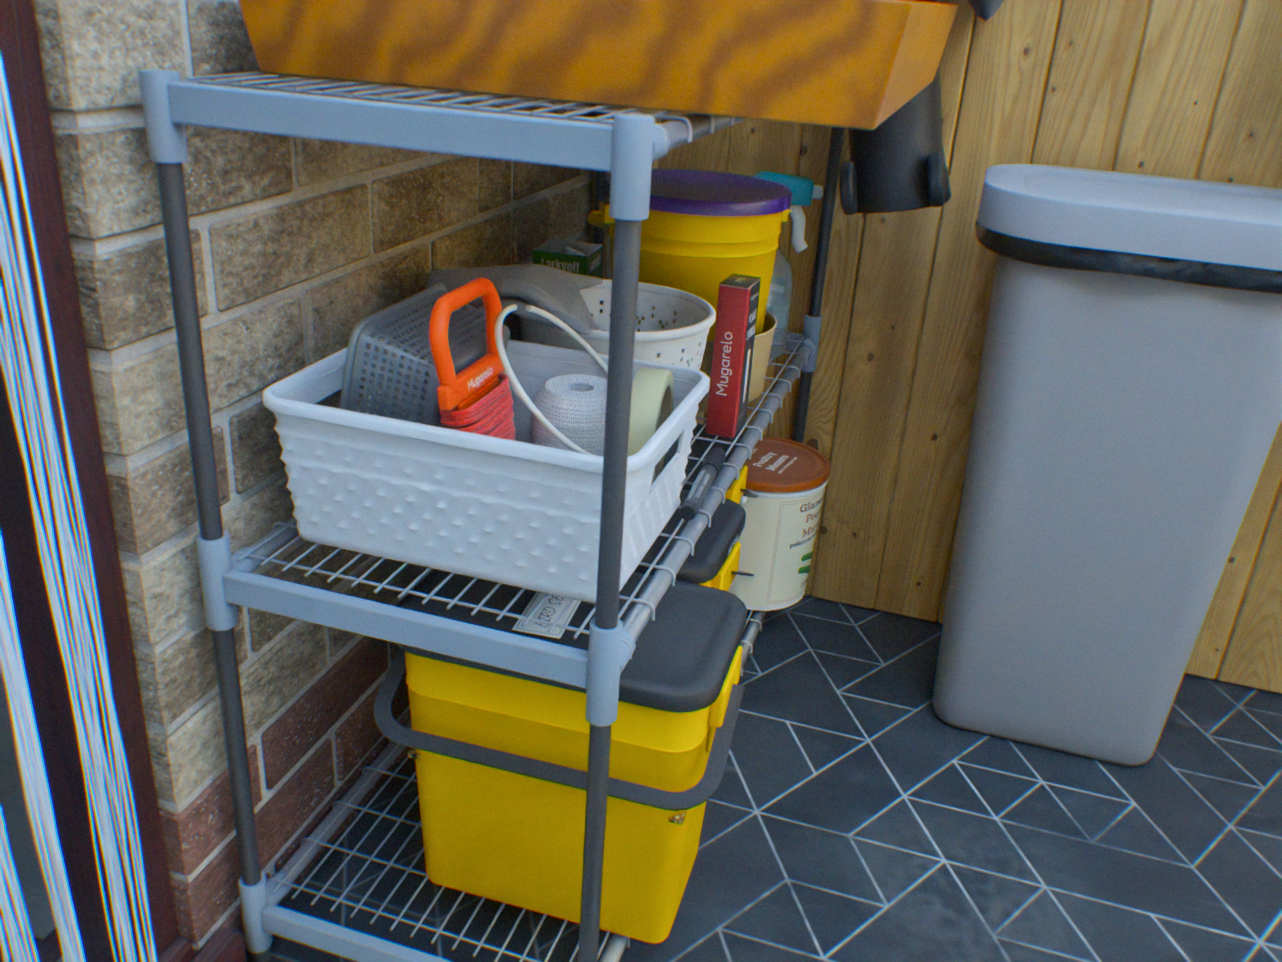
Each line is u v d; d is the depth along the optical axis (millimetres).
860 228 1486
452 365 809
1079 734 1377
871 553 1663
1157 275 1099
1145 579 1265
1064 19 1318
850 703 1474
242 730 919
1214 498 1202
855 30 640
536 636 915
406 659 929
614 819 927
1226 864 1234
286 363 942
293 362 952
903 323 1516
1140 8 1290
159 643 854
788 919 1123
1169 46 1296
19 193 668
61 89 677
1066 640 1328
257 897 988
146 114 708
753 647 1586
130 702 850
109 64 697
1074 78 1339
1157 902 1175
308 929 984
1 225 644
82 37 673
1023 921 1139
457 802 973
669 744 875
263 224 877
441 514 840
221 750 952
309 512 883
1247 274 1083
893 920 1130
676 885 962
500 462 795
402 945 971
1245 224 1056
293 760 1072
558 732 903
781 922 1119
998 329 1222
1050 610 1318
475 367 855
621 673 873
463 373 840
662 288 1153
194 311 768
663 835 920
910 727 1433
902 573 1661
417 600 950
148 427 792
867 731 1420
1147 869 1220
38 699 818
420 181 1107
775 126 1469
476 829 982
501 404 876
